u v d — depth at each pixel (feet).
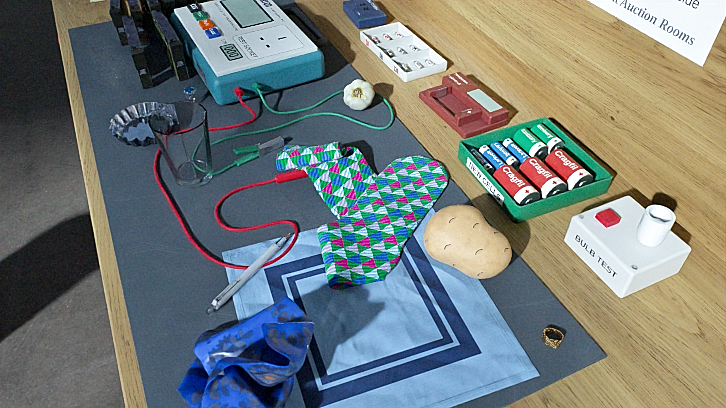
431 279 2.168
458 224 2.081
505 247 2.078
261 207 2.457
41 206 6.722
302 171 2.557
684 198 2.329
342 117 2.934
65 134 7.729
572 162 2.497
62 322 5.556
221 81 2.872
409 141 2.789
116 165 2.659
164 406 1.808
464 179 2.602
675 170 2.329
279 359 1.748
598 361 1.933
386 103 3.014
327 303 2.088
